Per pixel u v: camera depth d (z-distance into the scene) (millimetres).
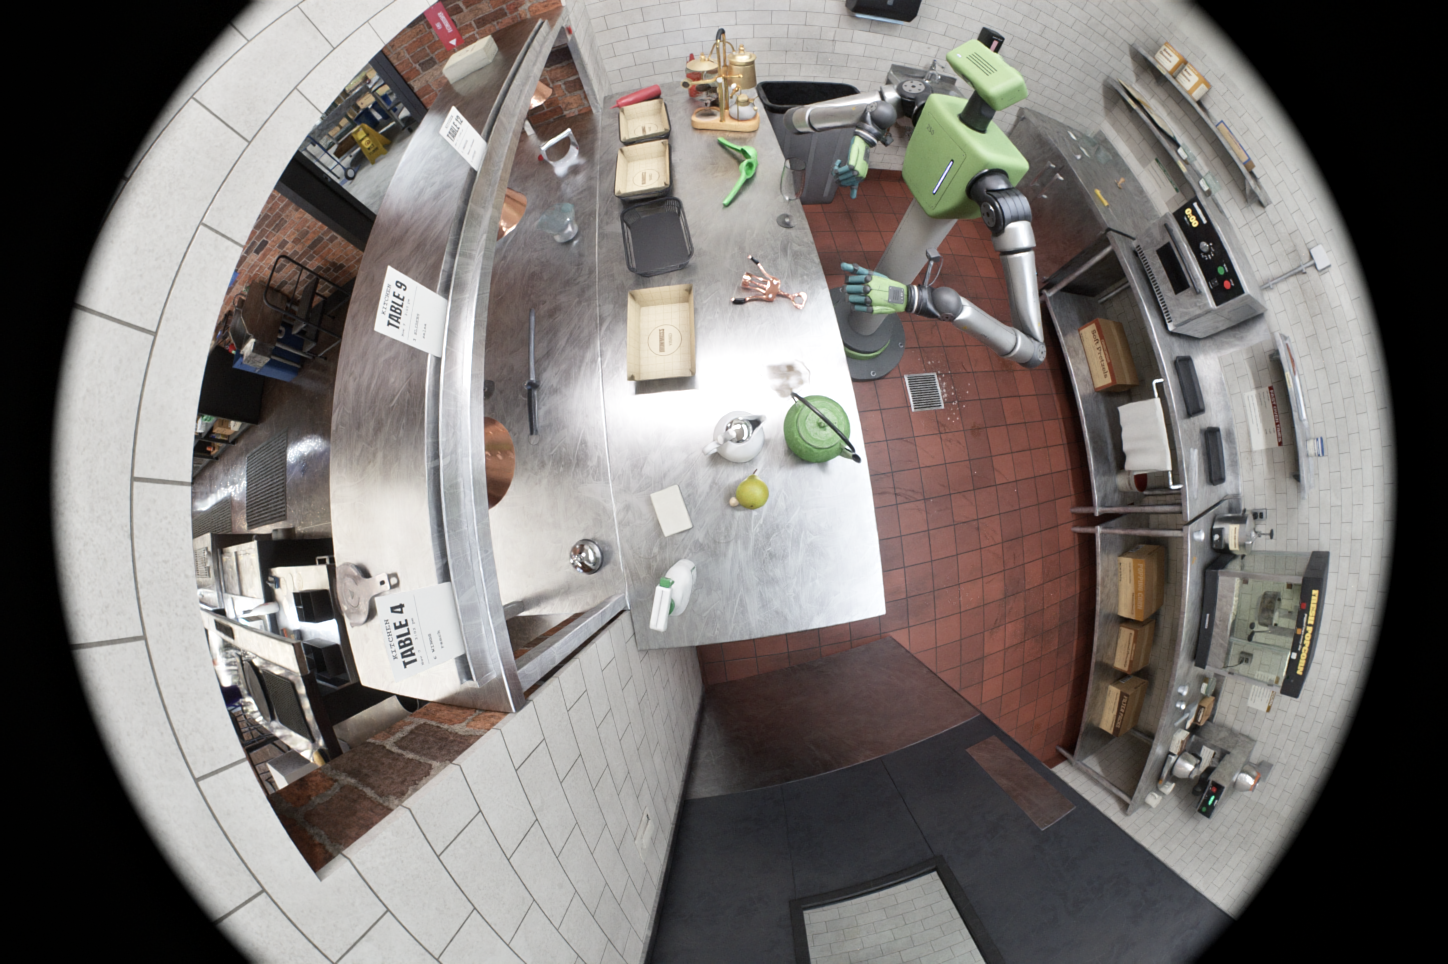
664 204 910
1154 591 1193
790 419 773
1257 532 501
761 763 1006
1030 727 1623
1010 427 1760
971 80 362
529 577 856
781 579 833
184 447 56
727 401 863
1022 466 1743
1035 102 931
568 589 850
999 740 713
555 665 473
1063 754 1483
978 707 1662
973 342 1799
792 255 883
